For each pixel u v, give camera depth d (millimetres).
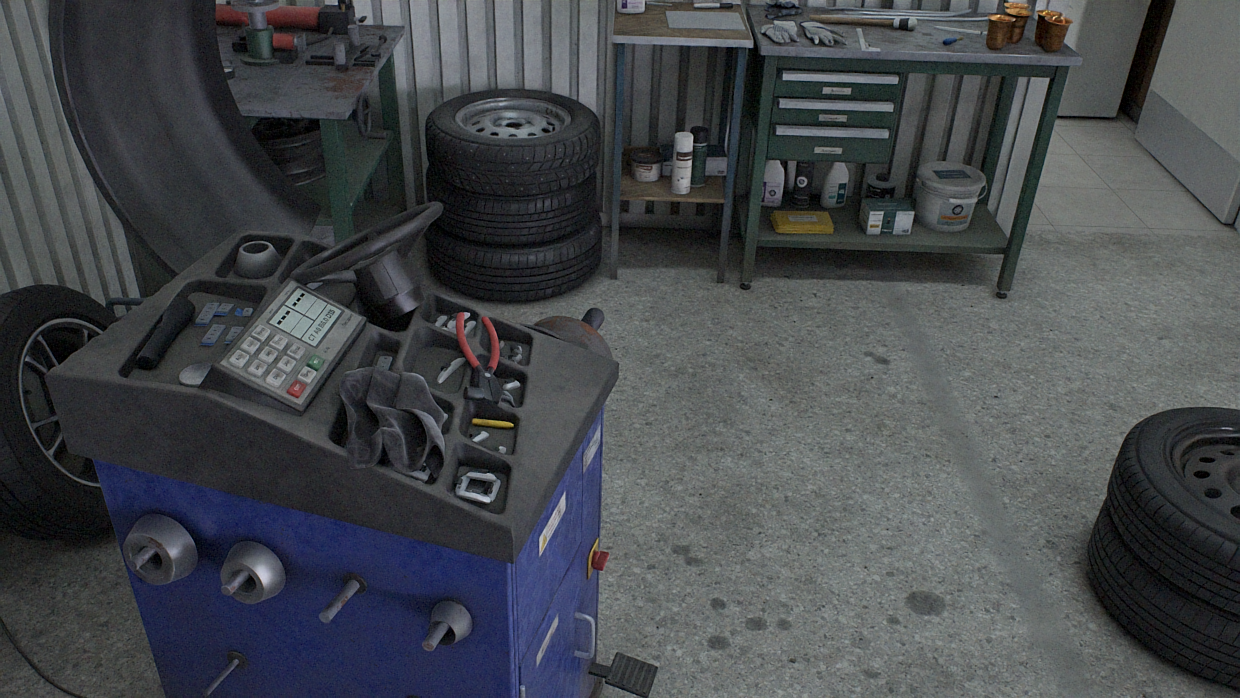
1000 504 2741
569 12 3656
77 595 2365
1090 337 3487
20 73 2567
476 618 1489
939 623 2378
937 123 3857
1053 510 2727
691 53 3727
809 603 2418
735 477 2800
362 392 1451
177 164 2123
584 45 3716
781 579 2481
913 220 3805
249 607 1642
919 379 3236
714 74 3778
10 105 2543
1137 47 5341
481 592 1457
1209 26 4472
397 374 1499
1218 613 2182
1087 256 4004
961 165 3786
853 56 3205
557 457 1517
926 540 2613
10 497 2210
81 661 2207
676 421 3007
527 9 3650
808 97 3320
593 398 1648
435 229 3584
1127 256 4015
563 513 1648
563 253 3501
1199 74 4534
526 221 3407
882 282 3769
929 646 2319
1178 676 2270
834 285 3738
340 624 1593
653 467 2824
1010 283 3660
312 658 1661
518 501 1402
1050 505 2744
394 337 1631
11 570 2424
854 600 2431
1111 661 2300
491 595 1454
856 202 3925
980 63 3247
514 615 1490
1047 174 4697
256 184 2264
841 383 3202
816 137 3381
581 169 3410
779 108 3330
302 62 3222
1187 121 4613
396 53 3739
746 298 3636
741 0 3635
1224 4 4362
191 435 1445
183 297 1670
